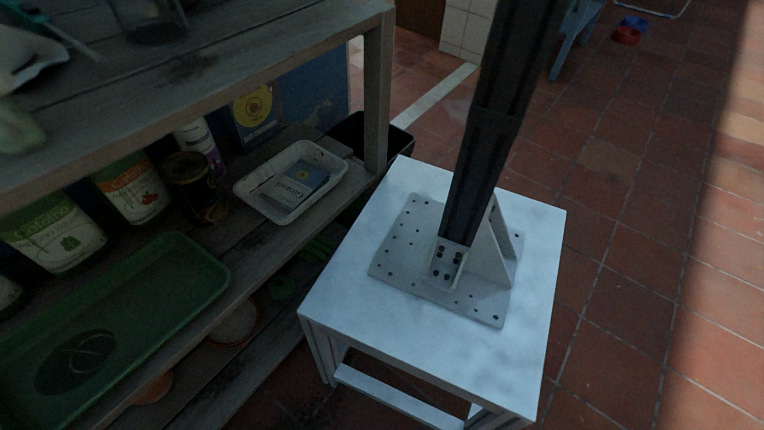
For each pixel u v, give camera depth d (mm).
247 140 783
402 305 603
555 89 2008
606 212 1424
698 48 2470
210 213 647
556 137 1721
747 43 2562
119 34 432
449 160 1561
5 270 589
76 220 550
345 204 736
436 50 2212
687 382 1020
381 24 539
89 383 488
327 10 513
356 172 789
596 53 2333
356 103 1790
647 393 993
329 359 750
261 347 866
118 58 394
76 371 497
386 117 691
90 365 502
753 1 3130
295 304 937
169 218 677
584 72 2158
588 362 1037
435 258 638
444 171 820
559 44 2385
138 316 550
